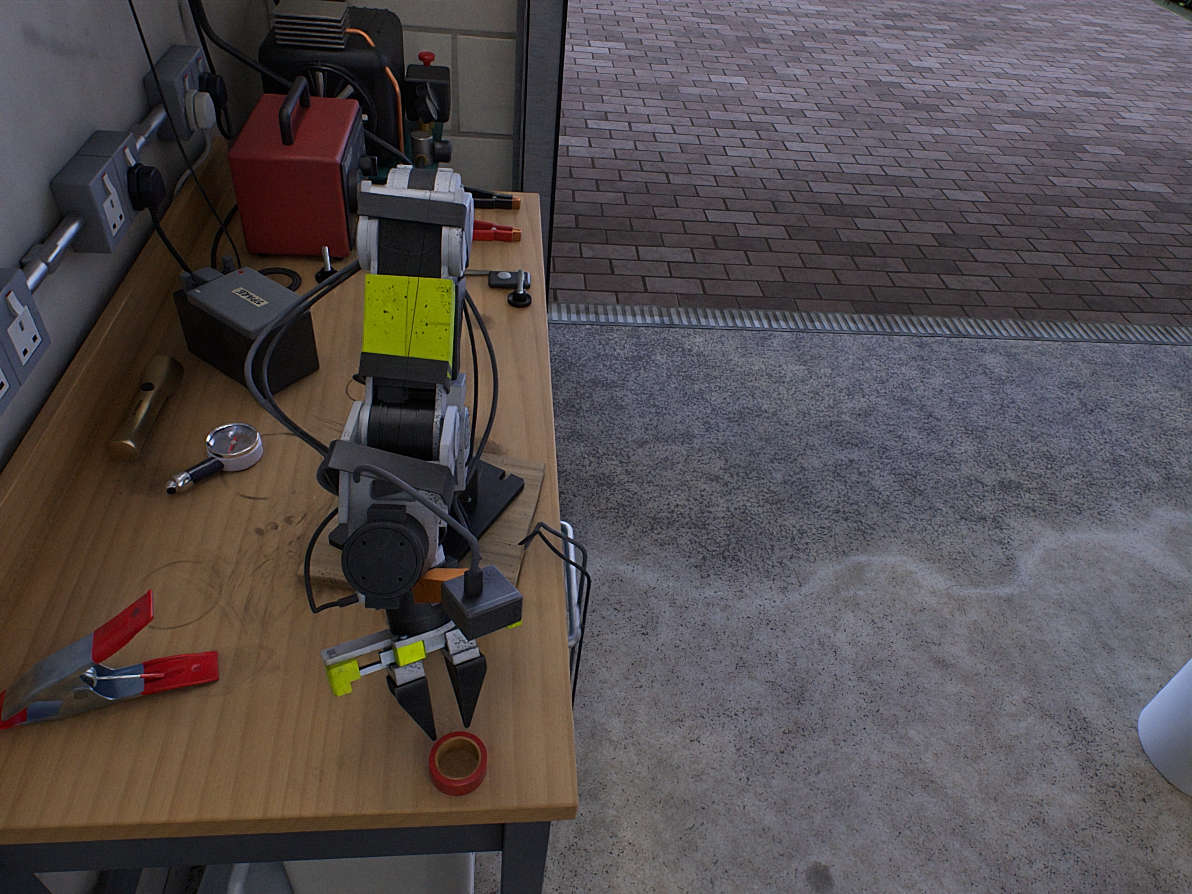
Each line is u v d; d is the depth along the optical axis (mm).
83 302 990
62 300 942
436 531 633
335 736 715
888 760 1625
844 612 1883
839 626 1853
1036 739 1692
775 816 1520
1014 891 1463
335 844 769
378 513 586
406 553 588
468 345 1147
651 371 2481
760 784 1562
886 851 1493
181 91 1173
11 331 770
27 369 798
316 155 1162
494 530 885
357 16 1564
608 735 1605
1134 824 1578
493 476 932
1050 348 2799
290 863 1005
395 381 651
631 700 1665
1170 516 2234
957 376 2621
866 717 1690
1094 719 1740
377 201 640
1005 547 2086
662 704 1666
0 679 723
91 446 937
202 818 655
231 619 790
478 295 1241
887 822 1533
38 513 838
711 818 1505
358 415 644
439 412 653
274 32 1459
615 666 1720
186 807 659
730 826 1498
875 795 1569
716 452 2242
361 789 684
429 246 649
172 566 828
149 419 946
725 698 1690
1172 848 1550
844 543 2041
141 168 1017
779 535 2039
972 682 1778
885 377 2578
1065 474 2320
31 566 811
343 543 842
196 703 724
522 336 1175
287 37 1409
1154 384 2700
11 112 837
